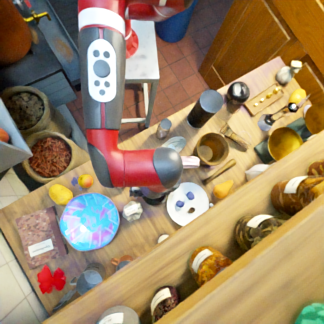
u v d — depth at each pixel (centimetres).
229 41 147.4
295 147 88.8
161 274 48.6
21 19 117.8
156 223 88.2
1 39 109.1
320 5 90.9
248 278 23.5
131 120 161.1
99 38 35.1
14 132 72.6
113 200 87.2
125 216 82.0
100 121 37.4
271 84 106.9
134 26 104.4
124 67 39.4
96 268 76.4
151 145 93.2
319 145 60.0
